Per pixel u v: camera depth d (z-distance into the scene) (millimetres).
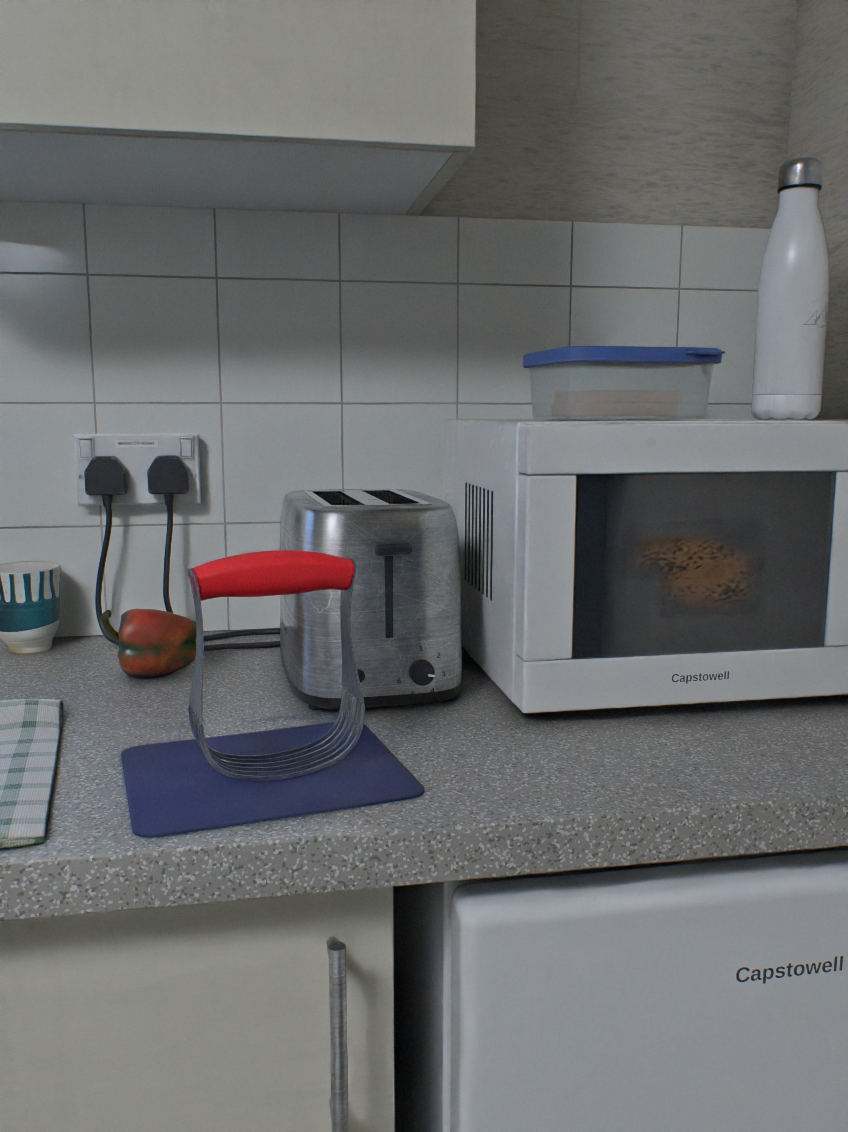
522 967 654
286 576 692
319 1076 688
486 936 645
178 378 1139
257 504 1180
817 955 696
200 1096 673
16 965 634
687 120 1206
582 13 1162
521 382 1215
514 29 1151
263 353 1152
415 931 846
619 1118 689
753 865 710
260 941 662
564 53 1166
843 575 856
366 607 853
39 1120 655
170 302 1123
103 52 796
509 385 1213
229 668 1023
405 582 858
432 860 632
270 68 821
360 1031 688
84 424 1129
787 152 1236
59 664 1040
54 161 908
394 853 627
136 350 1125
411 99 846
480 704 896
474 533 981
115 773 725
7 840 604
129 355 1125
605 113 1186
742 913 679
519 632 824
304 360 1162
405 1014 922
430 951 773
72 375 1117
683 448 809
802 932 691
